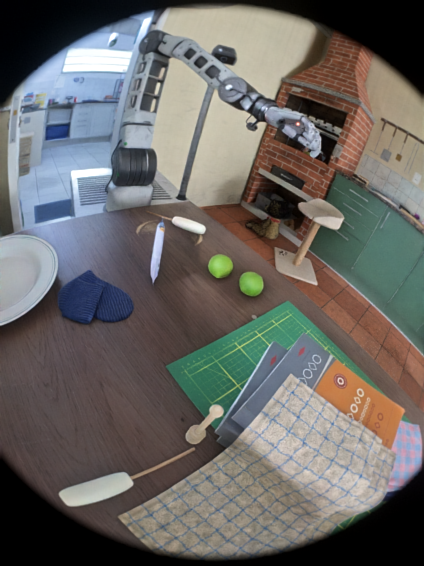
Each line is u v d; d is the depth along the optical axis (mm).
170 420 278
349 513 163
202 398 312
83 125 3523
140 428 258
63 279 398
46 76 2495
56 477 166
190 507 190
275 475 211
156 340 367
